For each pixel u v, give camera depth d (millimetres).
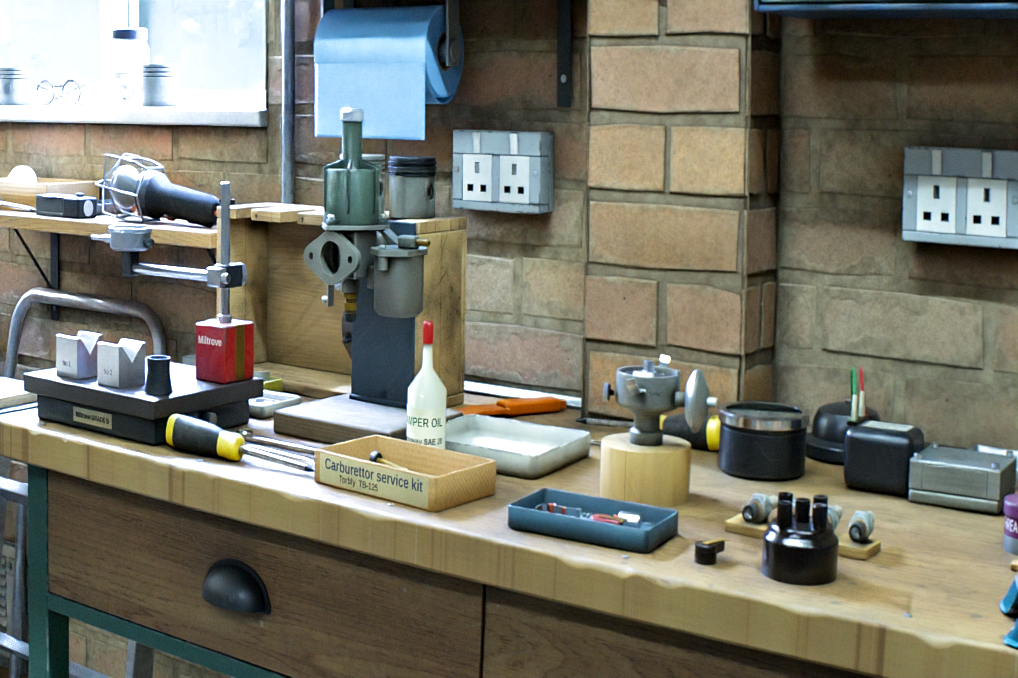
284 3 2365
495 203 2074
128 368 1849
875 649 1121
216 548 1714
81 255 2772
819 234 1765
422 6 2088
